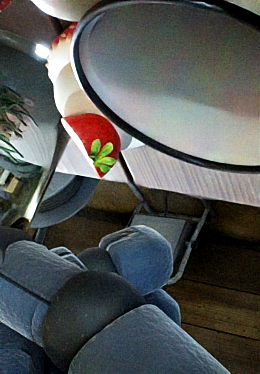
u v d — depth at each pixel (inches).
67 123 14.17
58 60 14.81
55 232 99.36
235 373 84.96
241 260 91.44
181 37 13.52
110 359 6.82
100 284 7.23
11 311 7.45
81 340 7.06
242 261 91.35
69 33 14.38
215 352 86.67
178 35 13.50
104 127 14.11
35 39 17.44
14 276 7.46
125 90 12.71
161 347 6.85
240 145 12.72
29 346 7.80
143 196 92.97
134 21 12.90
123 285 7.32
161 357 6.78
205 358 6.94
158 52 13.22
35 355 7.89
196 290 90.94
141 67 12.97
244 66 13.48
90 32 11.38
